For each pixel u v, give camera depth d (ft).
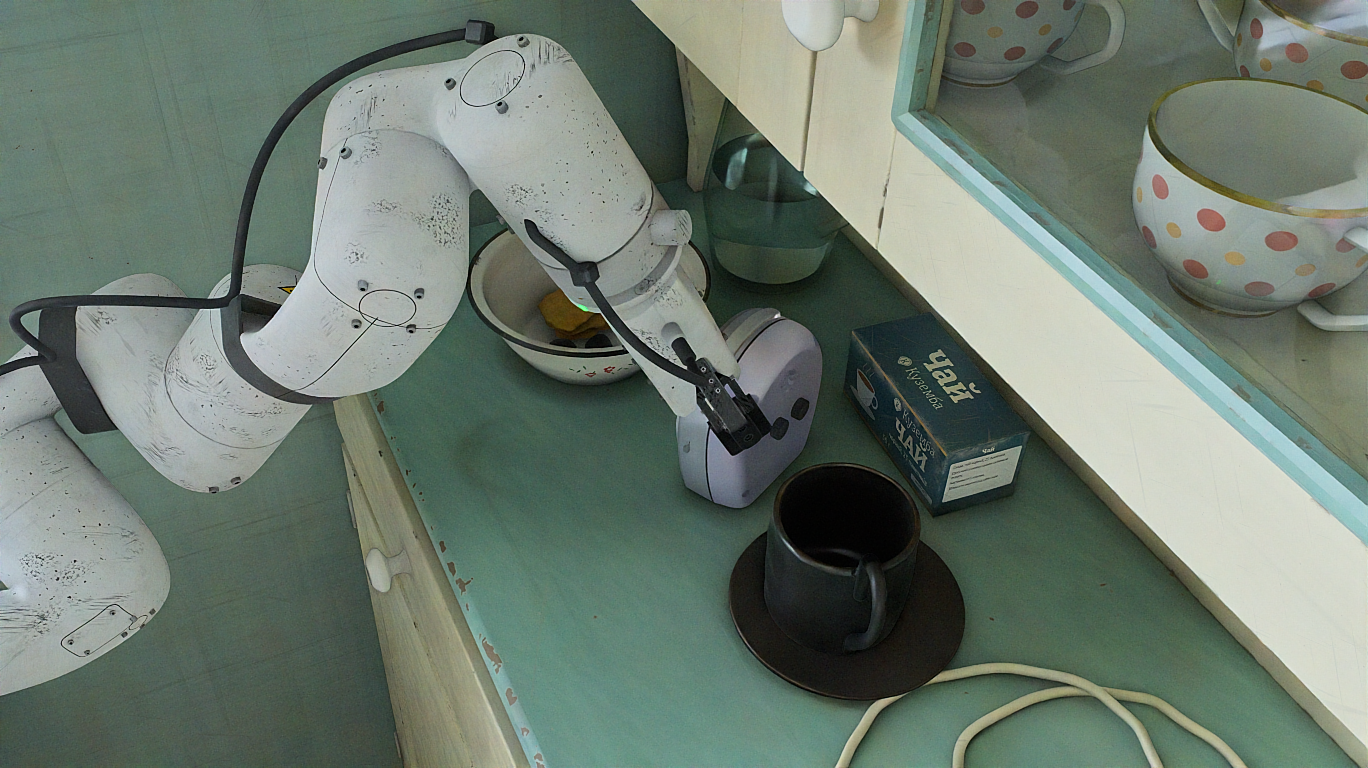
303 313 2.043
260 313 2.332
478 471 2.998
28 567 2.558
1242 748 2.510
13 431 2.596
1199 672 2.641
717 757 2.456
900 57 1.538
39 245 3.311
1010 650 2.666
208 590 4.298
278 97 3.347
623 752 2.458
